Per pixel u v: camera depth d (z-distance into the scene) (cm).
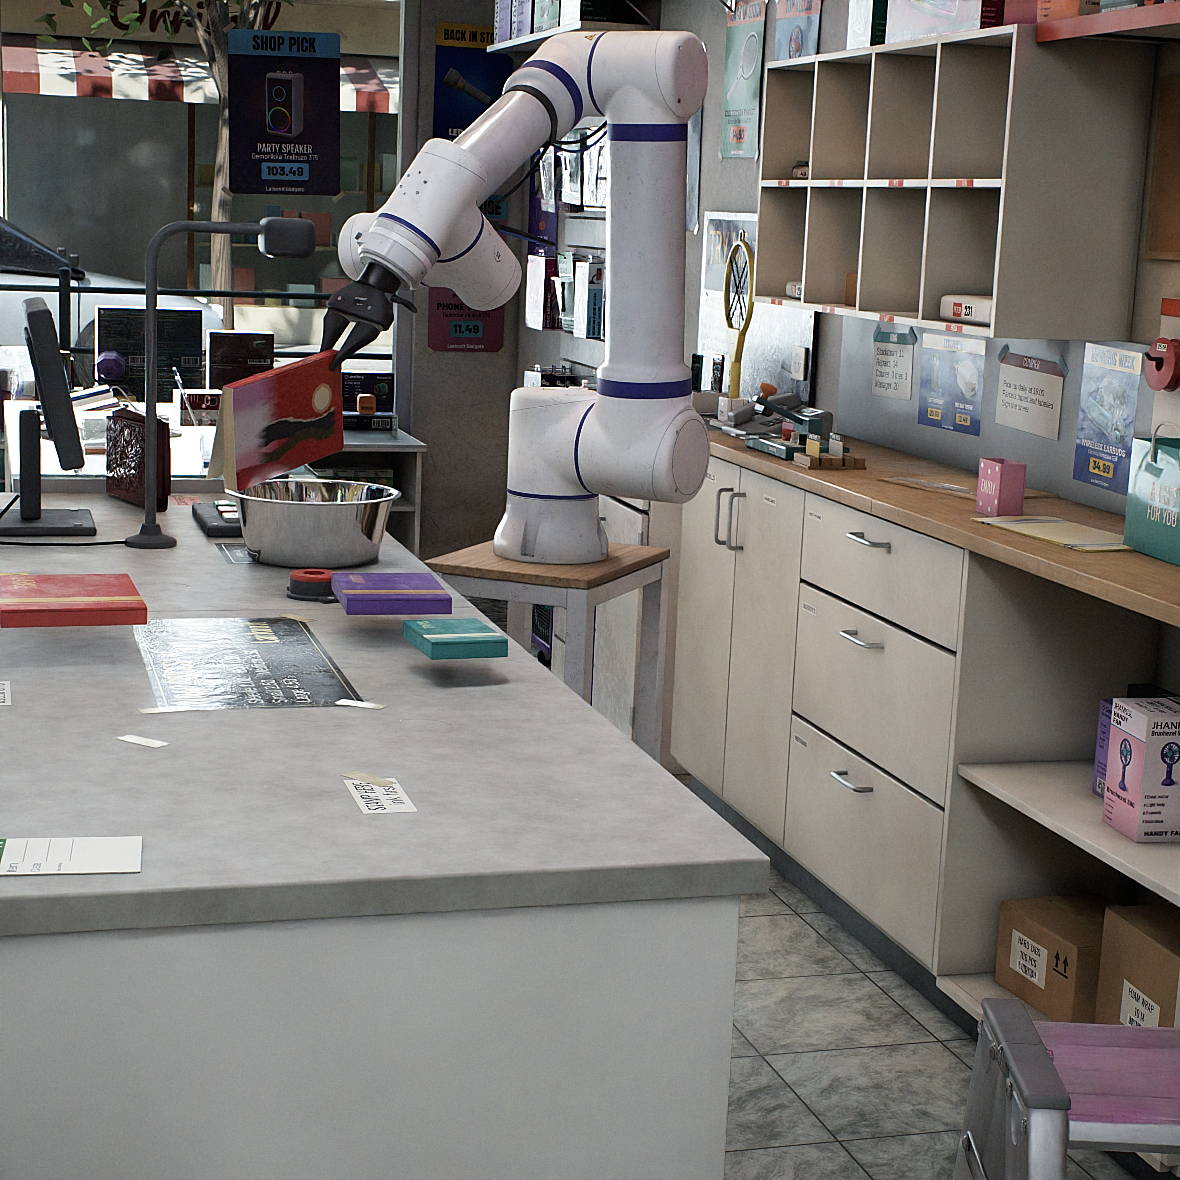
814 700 417.3
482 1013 156.7
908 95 417.7
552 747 189.9
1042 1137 153.3
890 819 382.8
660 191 327.0
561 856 158.1
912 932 374.3
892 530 380.5
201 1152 152.5
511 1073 158.3
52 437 288.8
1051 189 364.9
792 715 428.8
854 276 442.0
